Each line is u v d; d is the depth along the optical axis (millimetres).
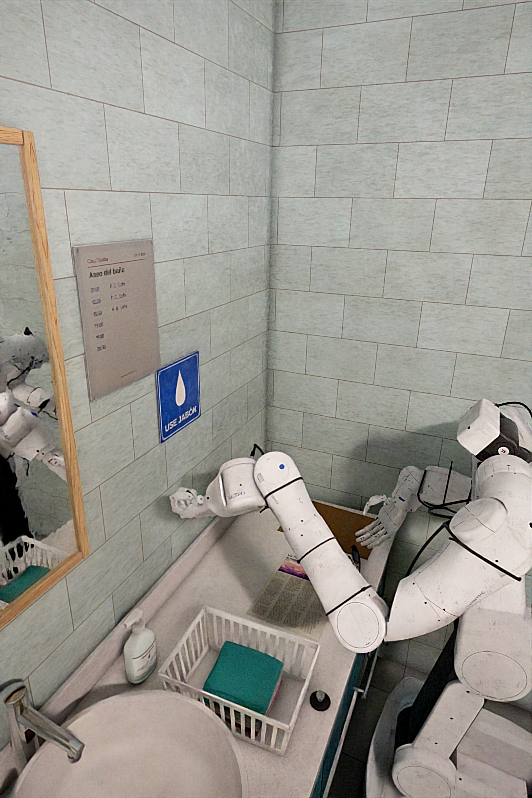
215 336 1467
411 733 1276
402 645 2045
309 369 1811
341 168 1543
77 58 859
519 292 1453
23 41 763
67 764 947
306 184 1602
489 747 1342
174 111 1122
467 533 786
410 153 1452
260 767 1012
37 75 794
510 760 1333
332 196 1581
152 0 1002
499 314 1493
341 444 1858
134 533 1252
